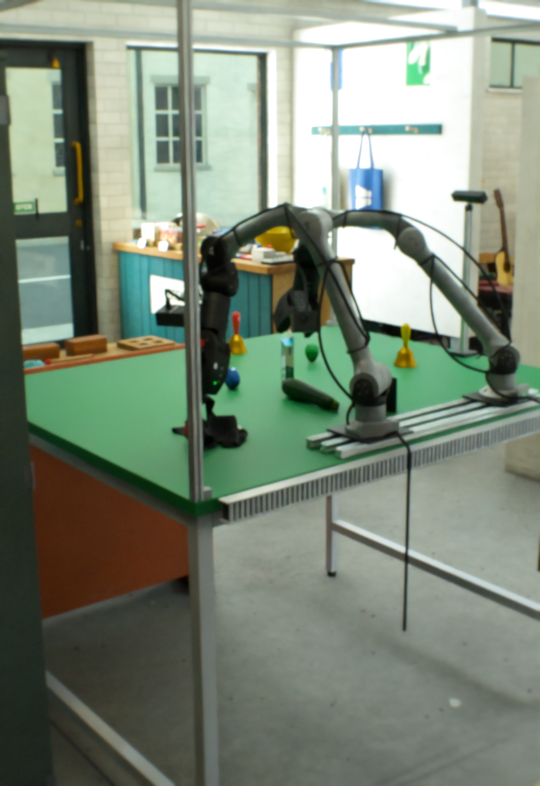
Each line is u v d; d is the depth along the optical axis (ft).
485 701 9.264
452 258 20.218
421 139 20.393
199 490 5.907
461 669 9.832
